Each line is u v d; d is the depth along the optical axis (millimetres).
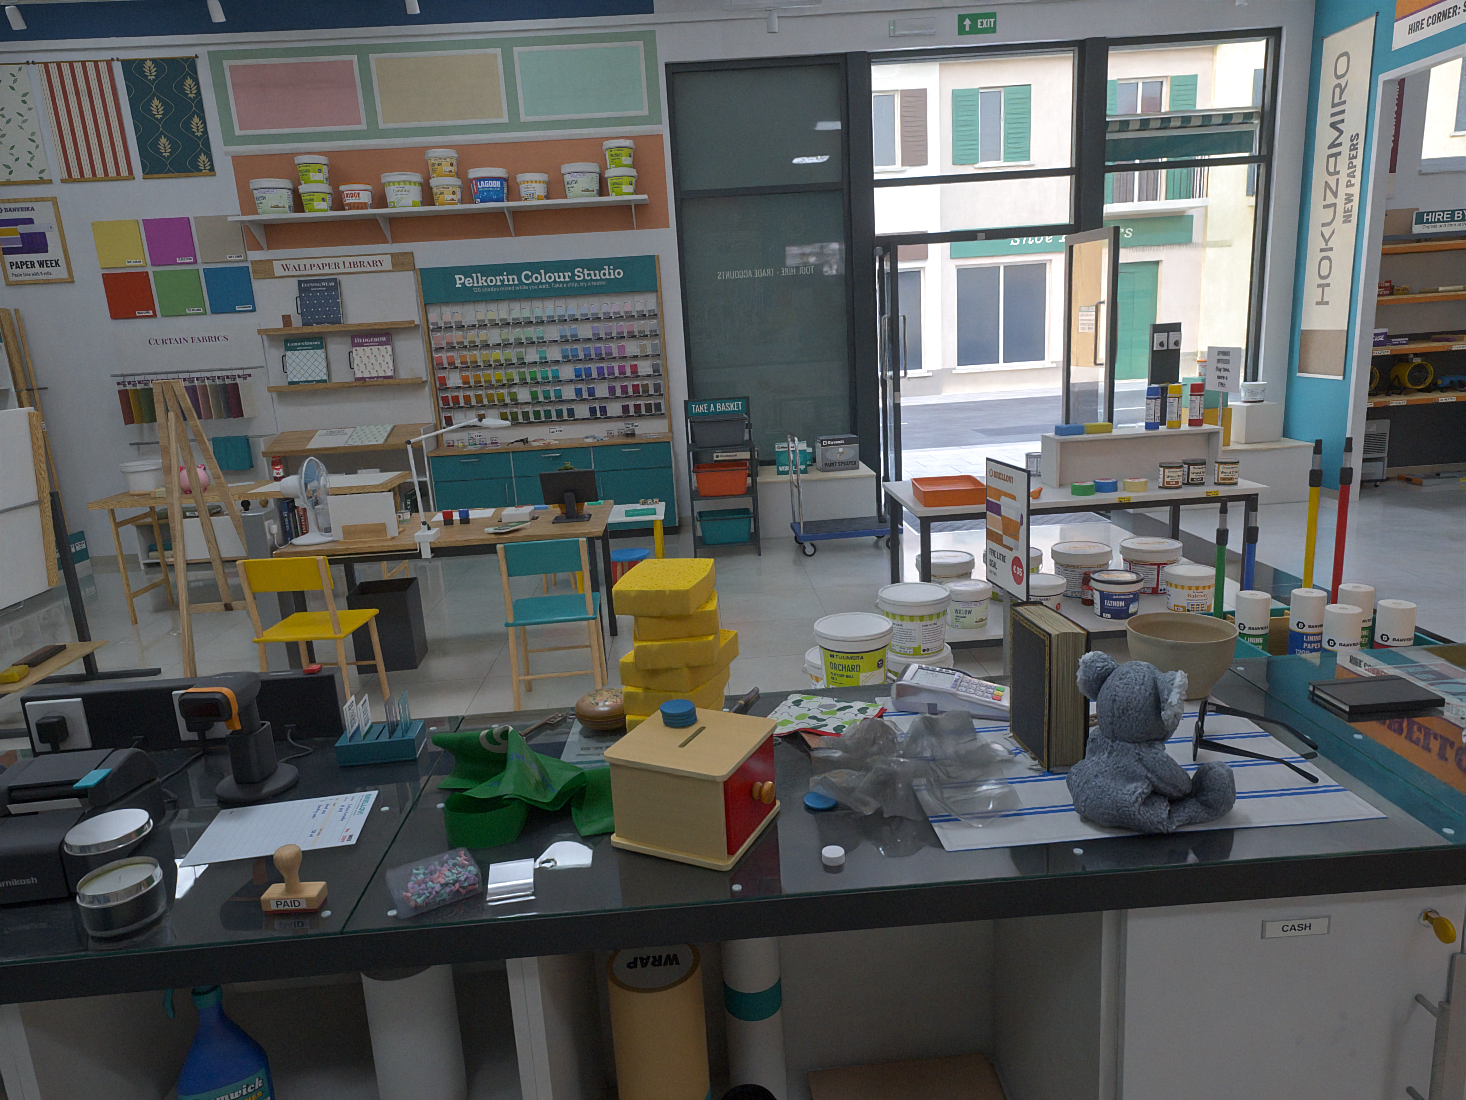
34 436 4832
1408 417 8327
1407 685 1508
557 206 7499
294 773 1439
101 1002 1257
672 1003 1234
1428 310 8132
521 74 7414
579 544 4091
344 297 7700
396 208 7286
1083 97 7665
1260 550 6332
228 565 7778
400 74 7377
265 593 4531
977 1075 1607
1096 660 1219
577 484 4768
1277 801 1217
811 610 5632
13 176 7410
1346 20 7233
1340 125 7347
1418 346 7640
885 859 1158
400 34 7281
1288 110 7728
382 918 1104
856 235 7786
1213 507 7646
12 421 4700
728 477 6902
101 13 7202
